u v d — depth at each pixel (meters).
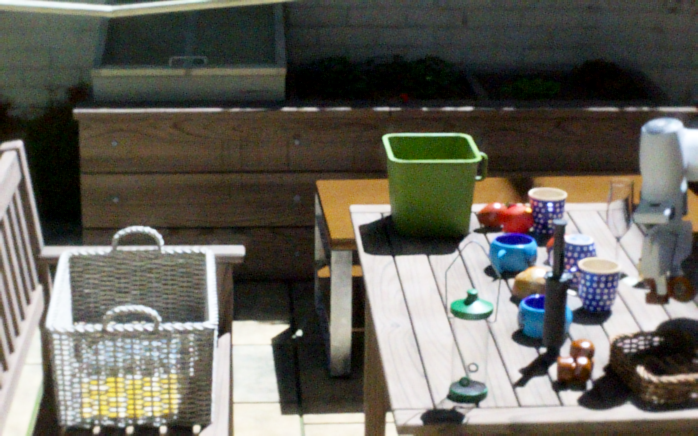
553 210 3.773
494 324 3.276
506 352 3.132
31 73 6.180
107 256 3.859
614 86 5.776
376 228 3.878
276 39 5.779
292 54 6.223
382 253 3.700
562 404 2.912
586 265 3.373
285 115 5.478
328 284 5.170
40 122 6.239
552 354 3.115
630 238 3.824
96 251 3.856
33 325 3.721
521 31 6.252
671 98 6.367
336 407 4.658
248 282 5.666
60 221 6.307
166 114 5.452
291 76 6.104
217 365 3.805
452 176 3.759
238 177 5.564
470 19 6.224
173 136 5.508
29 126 6.243
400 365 3.067
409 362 3.082
